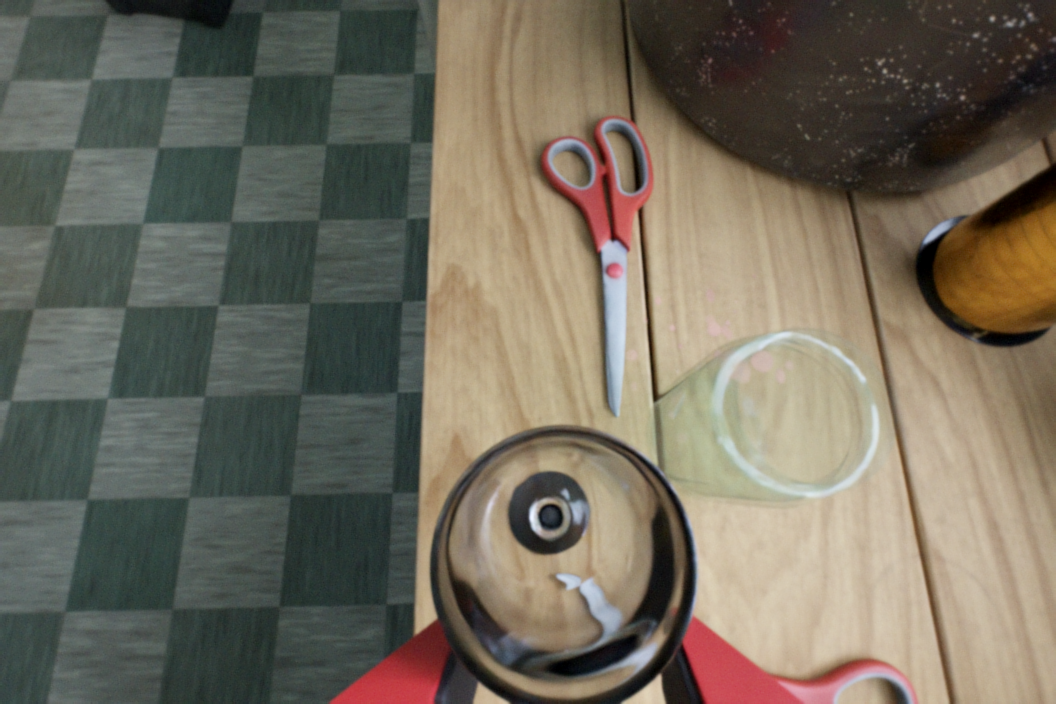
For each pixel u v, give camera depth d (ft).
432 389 1.067
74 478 3.814
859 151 1.023
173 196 4.432
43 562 3.662
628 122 1.192
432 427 1.046
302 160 4.525
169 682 3.464
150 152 4.547
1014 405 1.057
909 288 1.125
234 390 3.987
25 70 4.779
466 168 1.204
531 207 1.177
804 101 0.965
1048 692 0.921
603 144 1.178
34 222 4.368
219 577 3.635
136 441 3.885
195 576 3.637
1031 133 0.985
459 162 1.209
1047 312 0.949
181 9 4.800
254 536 3.707
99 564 3.658
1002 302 0.987
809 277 1.132
